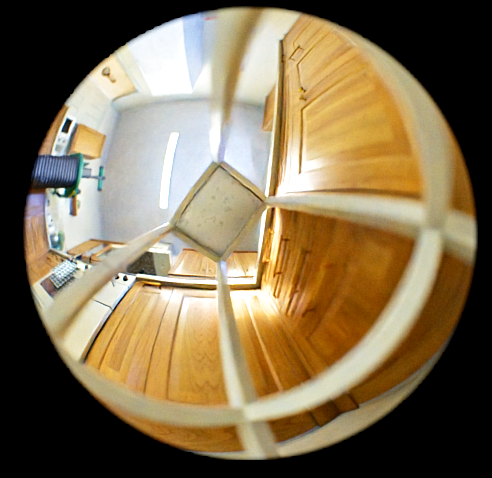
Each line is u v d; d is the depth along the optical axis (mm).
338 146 254
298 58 226
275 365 298
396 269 127
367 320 158
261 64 714
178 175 1970
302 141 425
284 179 588
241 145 2105
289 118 486
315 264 361
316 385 59
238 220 640
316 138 335
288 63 334
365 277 193
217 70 66
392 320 51
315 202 279
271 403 63
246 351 360
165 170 1807
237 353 190
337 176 278
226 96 121
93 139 597
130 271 1200
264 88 1276
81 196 870
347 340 184
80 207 892
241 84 1202
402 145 83
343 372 53
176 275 1209
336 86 165
